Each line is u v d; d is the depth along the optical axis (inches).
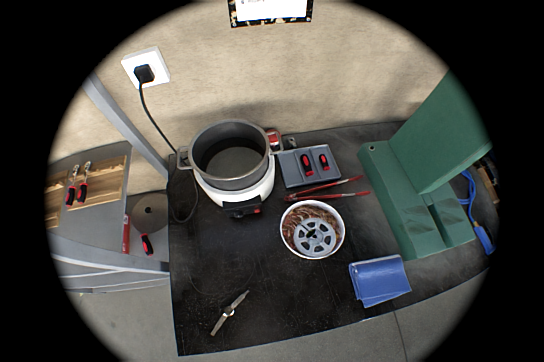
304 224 19.95
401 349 42.38
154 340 43.87
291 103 24.46
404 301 20.09
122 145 23.46
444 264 21.58
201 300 20.47
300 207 22.04
